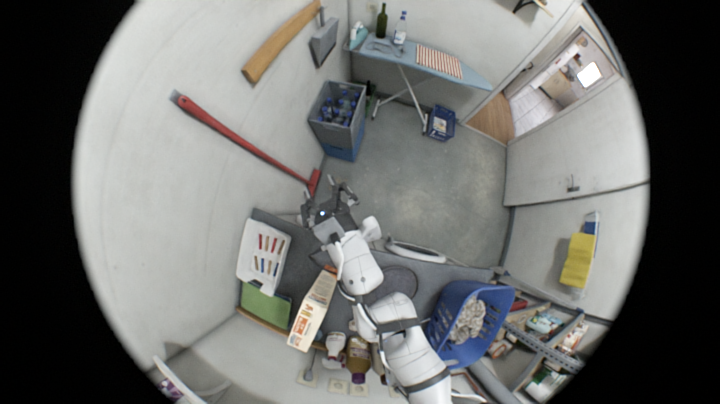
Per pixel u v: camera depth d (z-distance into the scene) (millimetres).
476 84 858
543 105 1955
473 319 457
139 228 127
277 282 561
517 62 644
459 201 1575
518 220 1373
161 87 130
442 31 757
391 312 202
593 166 360
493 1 333
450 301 490
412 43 914
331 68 1014
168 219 229
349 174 1614
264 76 470
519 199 1296
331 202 353
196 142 297
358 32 846
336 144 1259
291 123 807
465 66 890
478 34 638
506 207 1562
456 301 451
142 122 112
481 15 484
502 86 935
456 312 411
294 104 764
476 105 1330
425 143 1681
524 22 320
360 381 292
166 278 189
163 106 157
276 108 631
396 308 206
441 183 1607
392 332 187
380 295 596
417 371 111
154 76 97
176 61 134
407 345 151
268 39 377
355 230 304
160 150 184
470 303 480
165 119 175
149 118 128
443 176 1620
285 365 358
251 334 455
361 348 474
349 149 1294
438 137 1687
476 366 334
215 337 303
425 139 1689
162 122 169
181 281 248
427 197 1581
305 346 296
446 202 1573
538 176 1062
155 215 184
